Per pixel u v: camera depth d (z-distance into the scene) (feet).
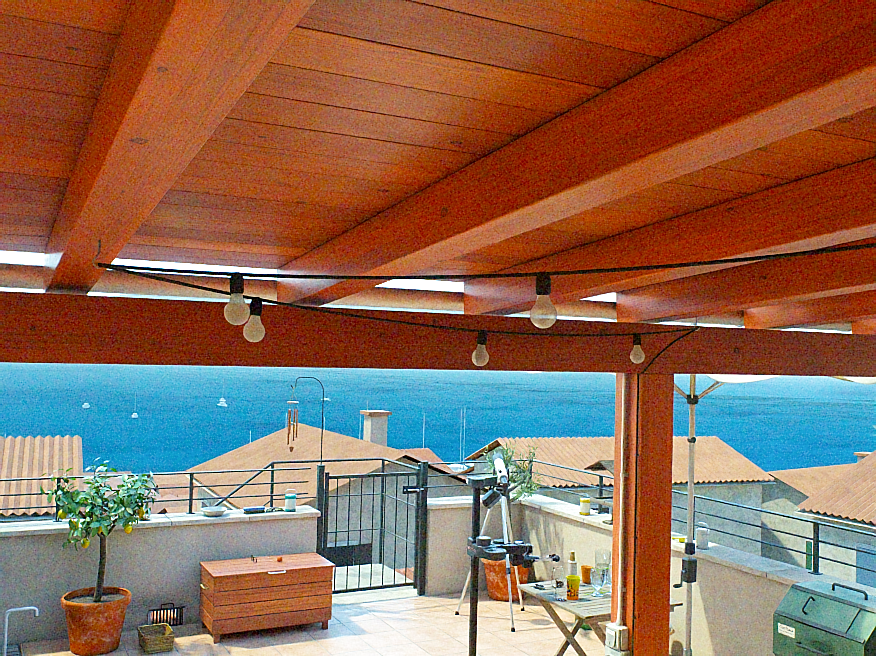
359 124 4.433
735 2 3.186
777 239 5.693
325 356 7.830
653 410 9.586
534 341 8.850
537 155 4.496
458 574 25.785
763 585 18.465
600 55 3.633
